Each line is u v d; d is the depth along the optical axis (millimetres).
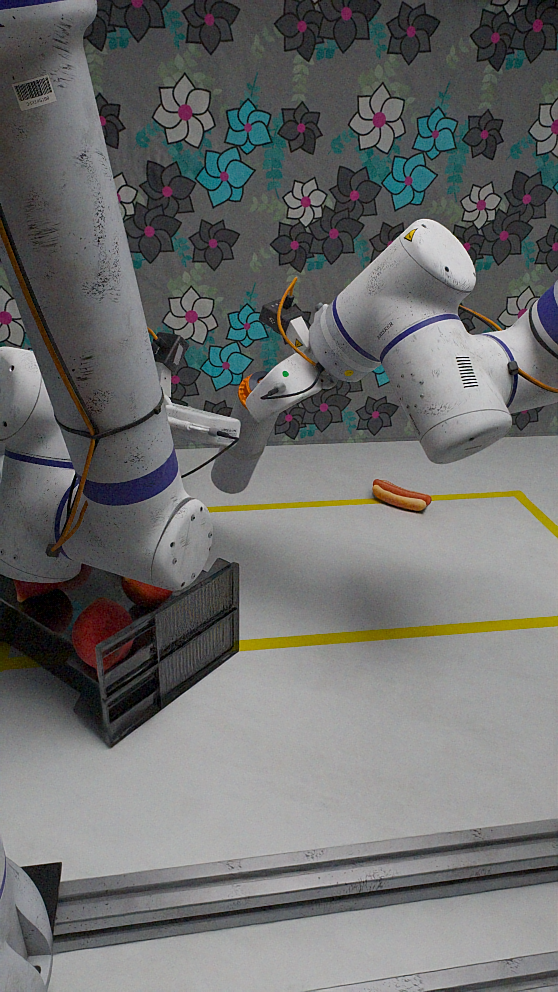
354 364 833
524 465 1613
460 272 742
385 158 1437
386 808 743
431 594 1117
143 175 1380
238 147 1384
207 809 736
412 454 1657
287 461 1599
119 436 601
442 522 1344
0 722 842
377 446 1698
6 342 1480
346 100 1378
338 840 707
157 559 676
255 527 1306
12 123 442
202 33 1290
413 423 765
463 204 1503
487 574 1176
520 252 1570
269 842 703
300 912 628
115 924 595
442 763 801
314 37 1321
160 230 1430
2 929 488
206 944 610
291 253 1491
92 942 601
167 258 1456
